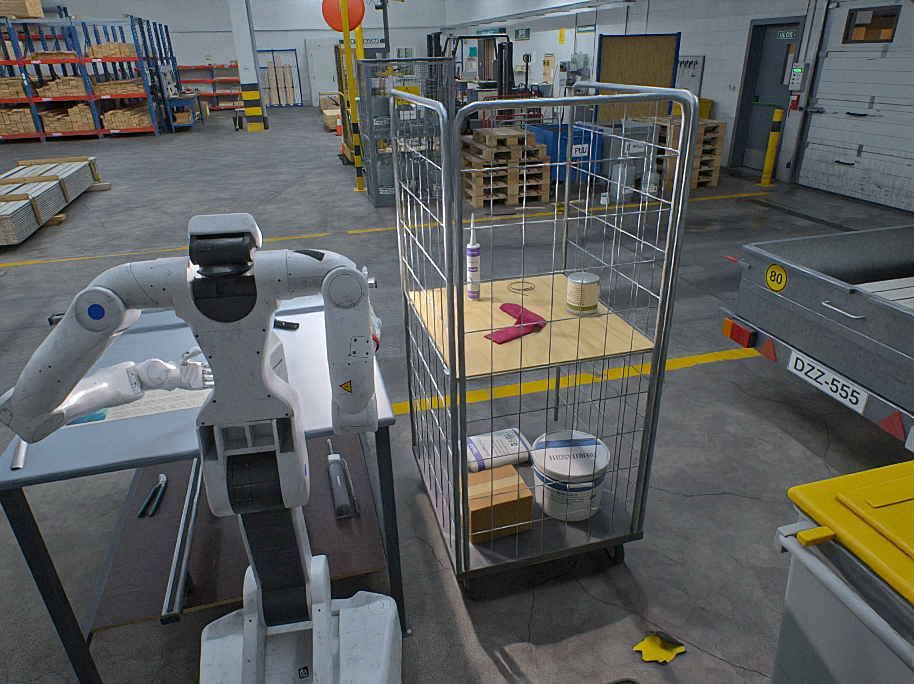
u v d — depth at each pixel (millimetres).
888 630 960
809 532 1119
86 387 1329
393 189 7935
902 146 6912
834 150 7784
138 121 15810
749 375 3666
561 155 7925
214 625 1705
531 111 12832
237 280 1201
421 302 2335
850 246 3329
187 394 1861
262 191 9083
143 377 1508
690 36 10279
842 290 2605
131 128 15799
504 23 18457
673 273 1812
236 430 1314
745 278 3216
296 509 1408
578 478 2182
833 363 2740
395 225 7082
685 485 2767
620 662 1980
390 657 1619
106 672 1997
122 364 1466
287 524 1397
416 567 2369
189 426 1699
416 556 2421
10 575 2388
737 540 2452
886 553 1056
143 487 2474
